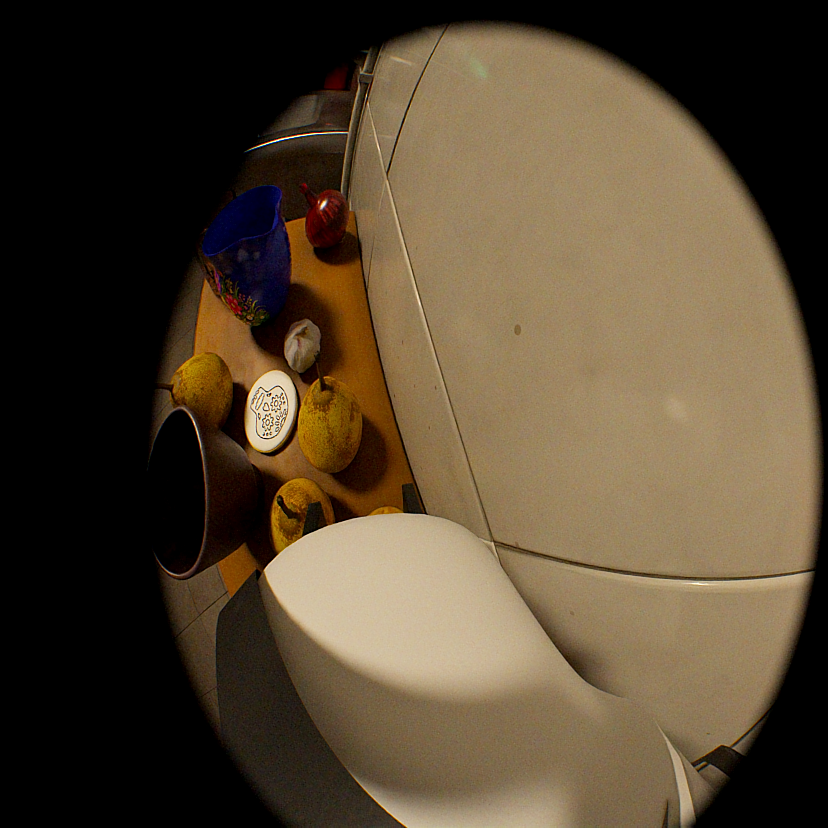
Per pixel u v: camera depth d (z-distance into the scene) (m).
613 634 0.066
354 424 0.143
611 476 0.053
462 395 0.102
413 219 0.079
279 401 0.119
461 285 0.074
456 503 0.155
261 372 0.104
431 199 0.063
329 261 0.150
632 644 0.058
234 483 0.053
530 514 0.090
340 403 0.122
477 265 0.063
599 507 0.059
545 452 0.072
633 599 0.055
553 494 0.075
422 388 0.139
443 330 0.096
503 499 0.103
